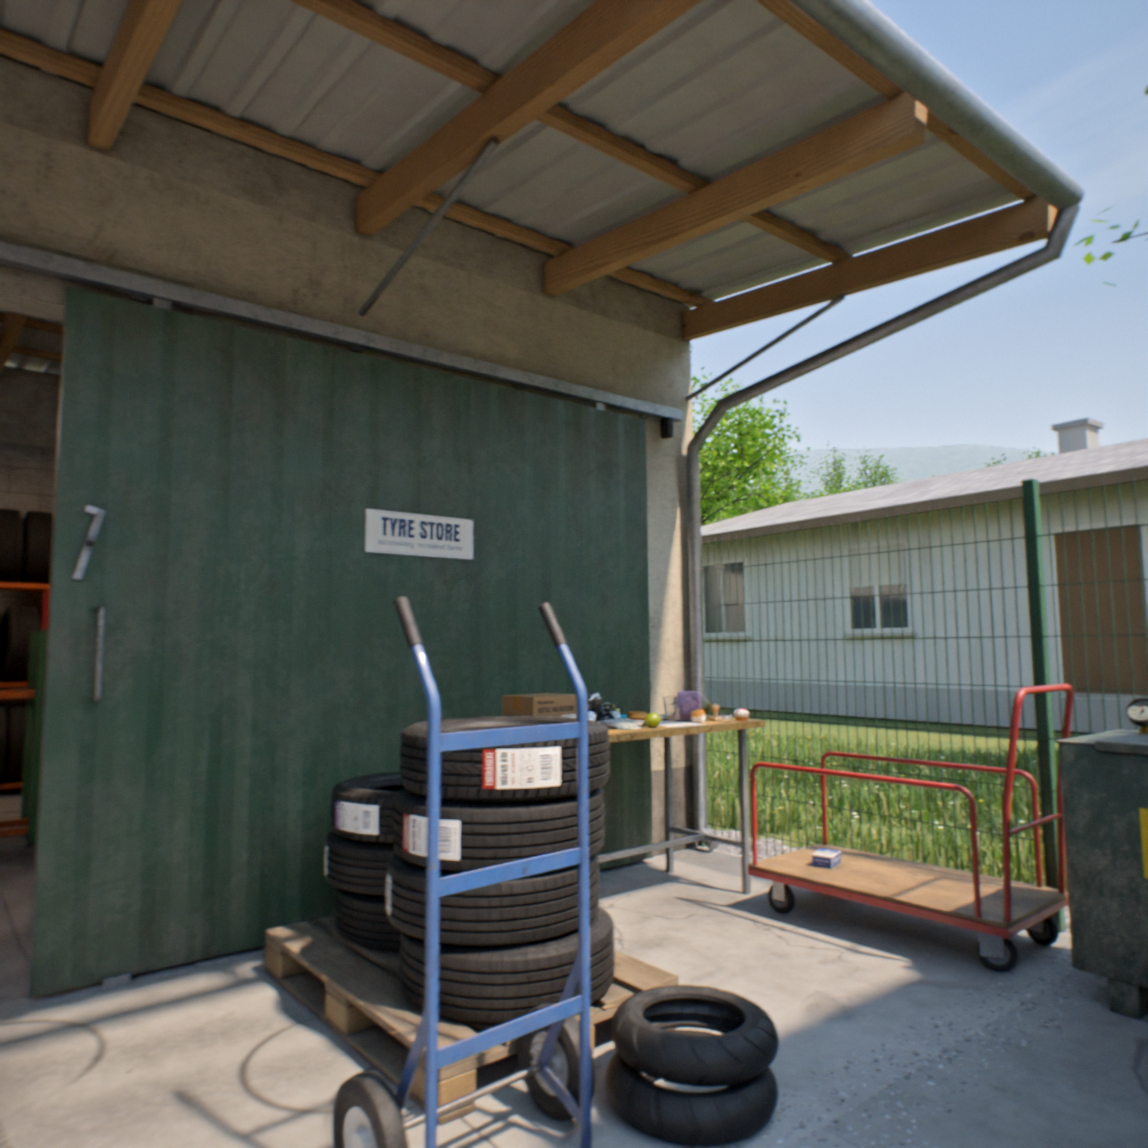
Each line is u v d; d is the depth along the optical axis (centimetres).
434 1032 158.6
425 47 263.9
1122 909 248.8
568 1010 181.8
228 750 304.4
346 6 247.5
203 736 298.3
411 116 313.4
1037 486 337.9
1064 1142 184.9
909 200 359.3
